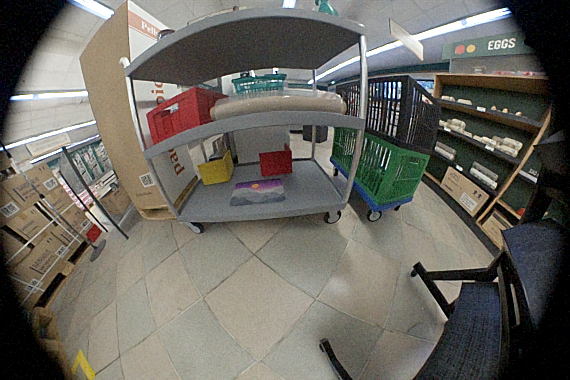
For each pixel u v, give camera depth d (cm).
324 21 10.4
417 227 50.2
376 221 61.4
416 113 22.7
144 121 28.7
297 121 30.7
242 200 58.7
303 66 48.5
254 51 28.3
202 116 32.3
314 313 29.7
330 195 59.7
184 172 72.4
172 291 29.3
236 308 31.0
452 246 26.8
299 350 18.0
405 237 47.7
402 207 67.3
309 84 718.5
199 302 29.6
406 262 36.0
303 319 28.2
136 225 55.7
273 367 12.4
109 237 34.6
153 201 54.3
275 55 34.2
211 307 29.2
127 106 17.6
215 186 70.5
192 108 27.8
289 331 24.6
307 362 13.7
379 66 221.2
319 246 53.8
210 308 28.8
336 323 24.9
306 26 13.5
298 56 35.4
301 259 49.3
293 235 59.9
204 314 25.9
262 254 51.8
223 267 45.2
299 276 43.0
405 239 46.6
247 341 20.3
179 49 11.4
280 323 27.3
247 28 13.2
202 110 31.5
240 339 20.6
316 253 51.1
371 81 32.0
